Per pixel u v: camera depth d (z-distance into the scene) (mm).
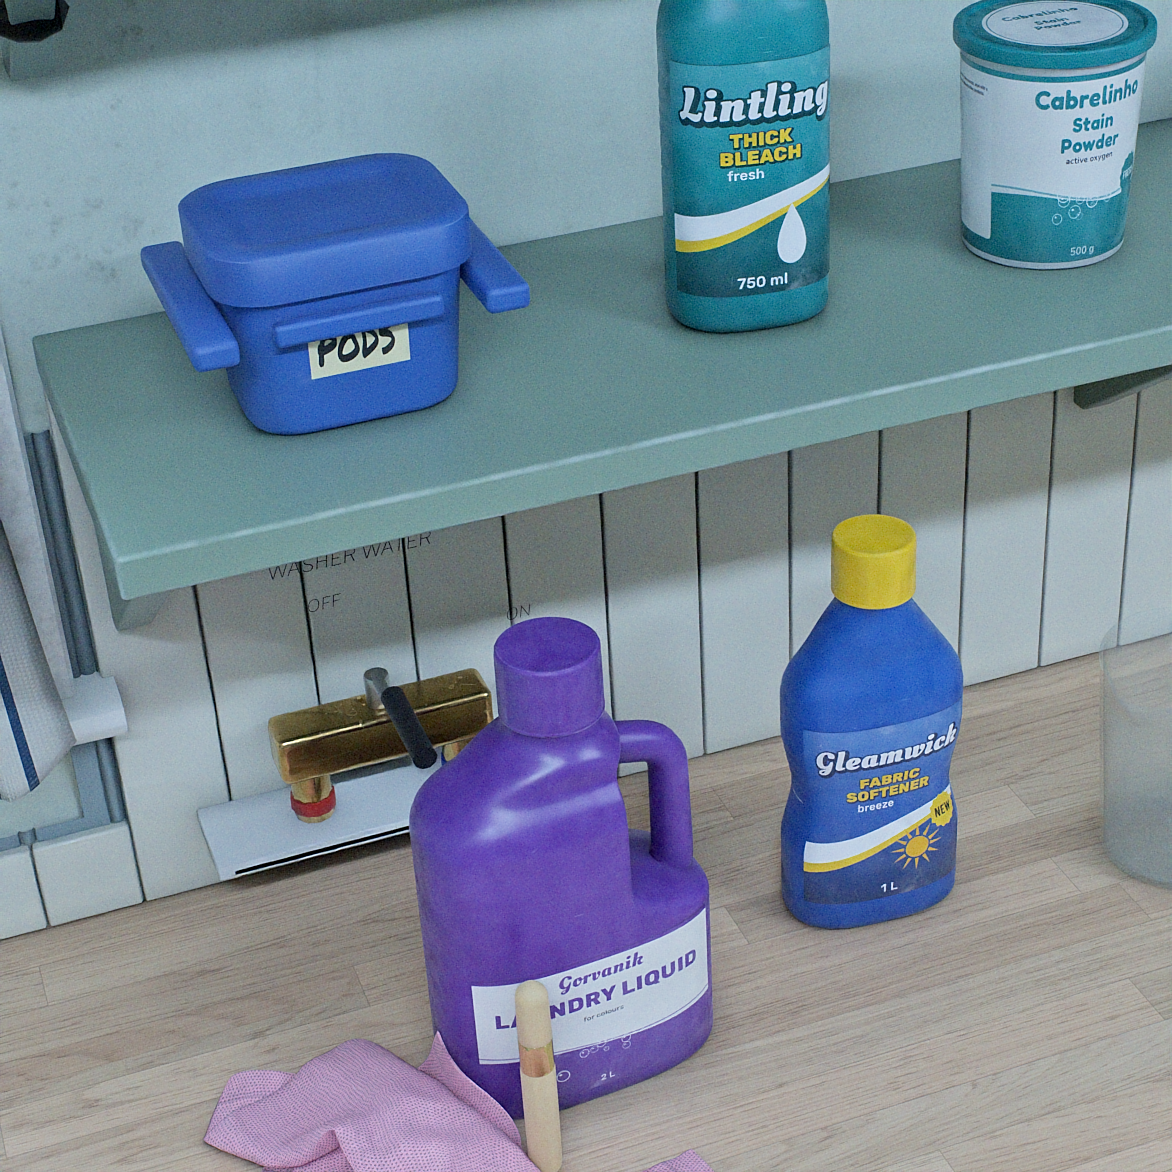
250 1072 1315
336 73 1252
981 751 1561
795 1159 1247
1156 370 1421
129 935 1441
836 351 1188
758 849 1481
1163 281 1241
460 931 1207
